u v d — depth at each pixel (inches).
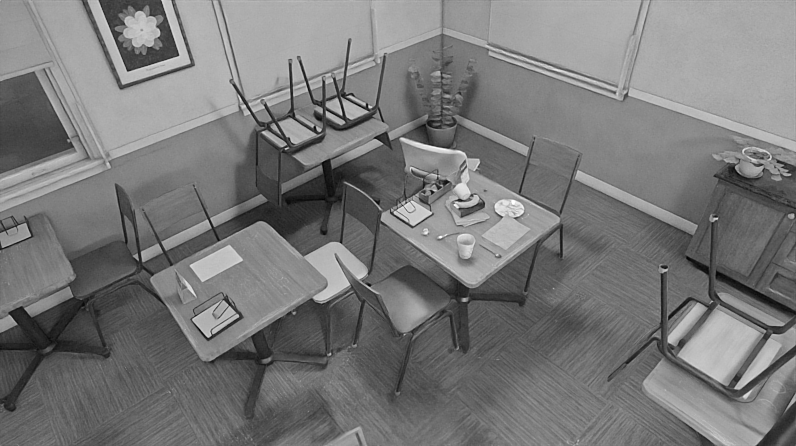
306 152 138.94
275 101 155.07
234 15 133.24
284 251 108.21
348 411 110.48
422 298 110.18
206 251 109.47
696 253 133.61
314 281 100.90
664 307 76.46
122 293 141.54
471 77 188.50
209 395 115.22
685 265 138.91
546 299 132.13
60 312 137.14
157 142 137.11
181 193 121.76
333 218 162.66
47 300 136.91
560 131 168.25
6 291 103.04
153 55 125.57
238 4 132.57
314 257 122.17
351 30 160.27
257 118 143.88
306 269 103.65
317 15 149.66
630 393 110.30
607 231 151.26
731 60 119.78
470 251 102.26
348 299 135.63
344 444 70.08
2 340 130.56
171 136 138.94
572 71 152.30
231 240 111.88
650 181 150.97
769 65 114.29
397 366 118.71
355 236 155.32
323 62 158.93
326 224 156.77
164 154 140.01
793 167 119.04
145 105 130.43
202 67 135.68
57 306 138.92
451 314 110.49
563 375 114.61
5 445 108.10
